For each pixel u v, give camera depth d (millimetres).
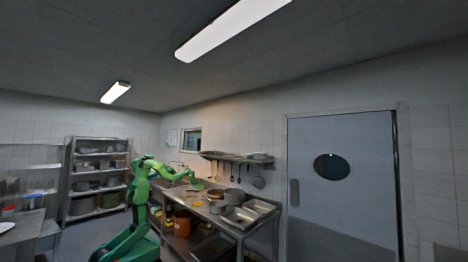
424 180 1060
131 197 1697
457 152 981
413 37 1033
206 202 1865
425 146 1070
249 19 815
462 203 953
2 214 2317
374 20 903
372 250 1199
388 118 1206
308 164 1566
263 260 1707
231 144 2312
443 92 1039
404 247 1089
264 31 1015
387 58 1240
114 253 1470
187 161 3079
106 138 2978
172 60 1411
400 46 1129
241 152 2169
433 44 1086
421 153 1080
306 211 1540
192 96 2522
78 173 2647
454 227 965
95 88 2253
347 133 1372
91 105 3120
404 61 1175
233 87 2061
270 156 1856
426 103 1084
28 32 1086
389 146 1188
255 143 2023
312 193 1518
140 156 3739
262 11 764
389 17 879
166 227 2367
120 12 894
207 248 1874
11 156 2419
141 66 1542
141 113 3784
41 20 969
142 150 3775
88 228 2549
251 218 1482
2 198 2119
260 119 2003
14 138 2444
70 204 2867
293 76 1678
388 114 1208
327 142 1470
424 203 1051
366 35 1027
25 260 1115
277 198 1755
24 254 1112
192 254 1695
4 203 2361
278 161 1786
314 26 960
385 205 1175
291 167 1679
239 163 2119
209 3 821
